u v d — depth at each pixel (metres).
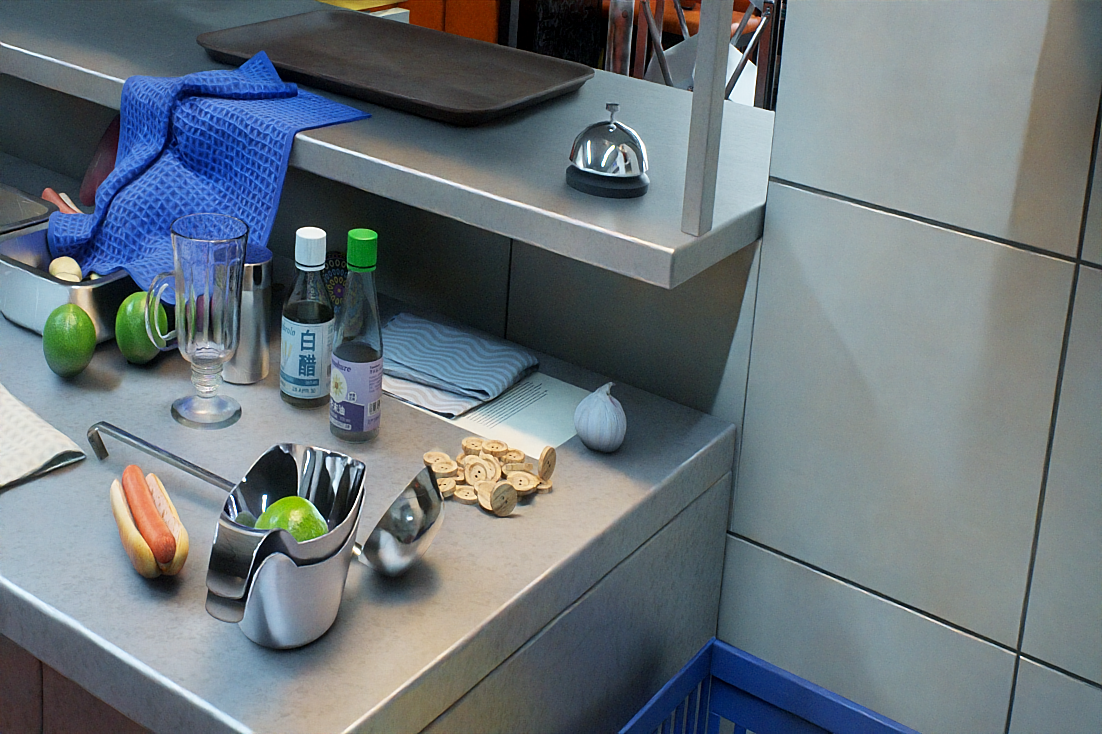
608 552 1.355
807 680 1.475
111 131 1.965
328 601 1.140
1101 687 1.395
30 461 1.347
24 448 1.361
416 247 1.798
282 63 1.801
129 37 1.971
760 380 1.554
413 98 1.698
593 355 1.671
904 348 1.457
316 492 1.222
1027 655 1.432
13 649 1.230
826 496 1.530
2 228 1.689
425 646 1.156
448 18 4.661
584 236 1.420
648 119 1.794
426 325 1.697
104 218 1.702
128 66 1.829
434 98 1.785
